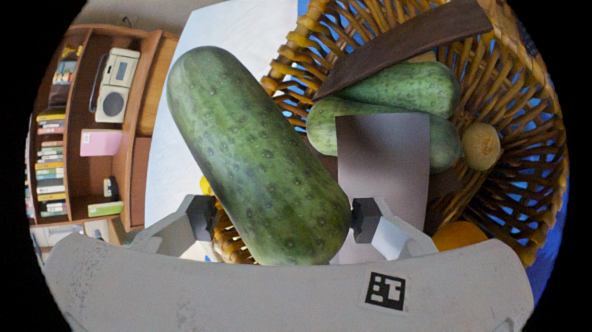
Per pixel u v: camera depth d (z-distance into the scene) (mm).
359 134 158
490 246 57
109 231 967
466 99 189
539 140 103
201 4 931
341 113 170
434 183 172
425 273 52
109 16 514
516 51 70
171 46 691
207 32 494
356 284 51
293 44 171
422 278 50
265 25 383
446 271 51
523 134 134
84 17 342
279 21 364
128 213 807
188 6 876
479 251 56
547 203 72
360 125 156
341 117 162
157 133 659
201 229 90
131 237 1232
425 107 153
